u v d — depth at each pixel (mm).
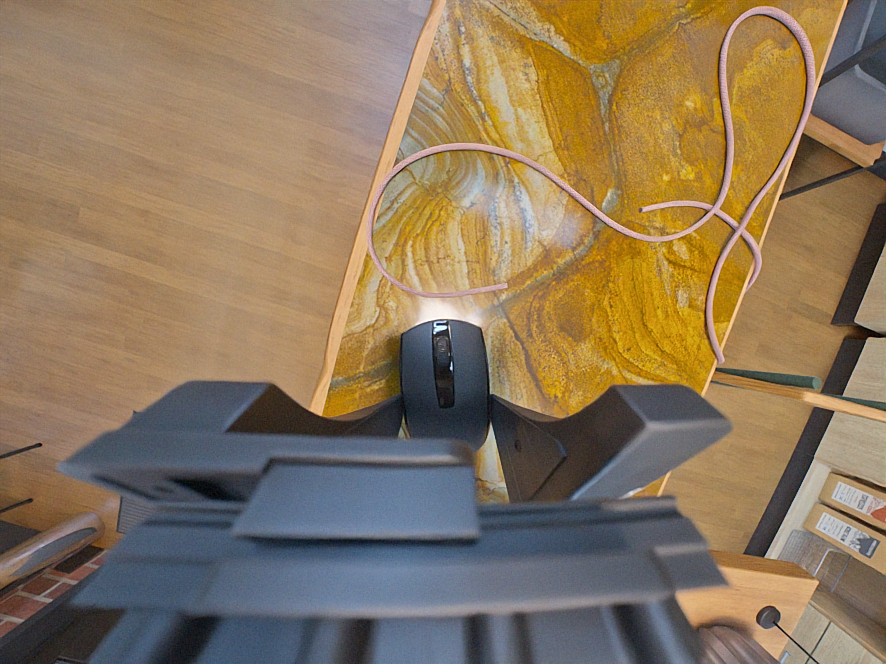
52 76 856
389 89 942
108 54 861
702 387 174
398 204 148
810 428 1219
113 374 994
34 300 940
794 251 1124
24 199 897
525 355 163
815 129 763
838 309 1166
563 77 145
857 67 610
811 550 1087
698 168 156
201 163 927
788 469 1250
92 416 1007
